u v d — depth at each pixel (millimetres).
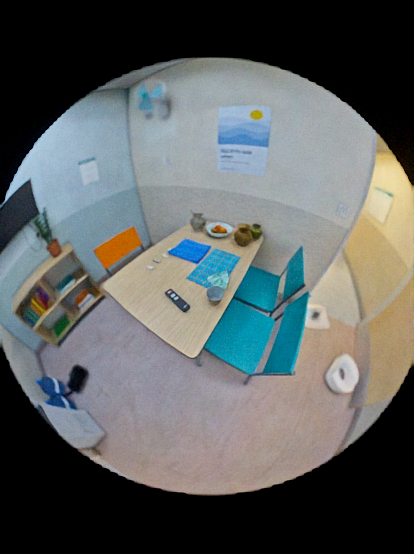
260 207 1053
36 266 747
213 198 1215
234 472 329
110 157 1029
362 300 1378
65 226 964
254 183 944
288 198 884
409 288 391
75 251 1182
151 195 1564
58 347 929
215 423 722
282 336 604
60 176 644
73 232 1081
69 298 1235
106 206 1332
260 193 975
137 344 1172
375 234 1264
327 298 1569
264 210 1052
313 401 742
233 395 892
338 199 662
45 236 720
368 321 1006
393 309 595
